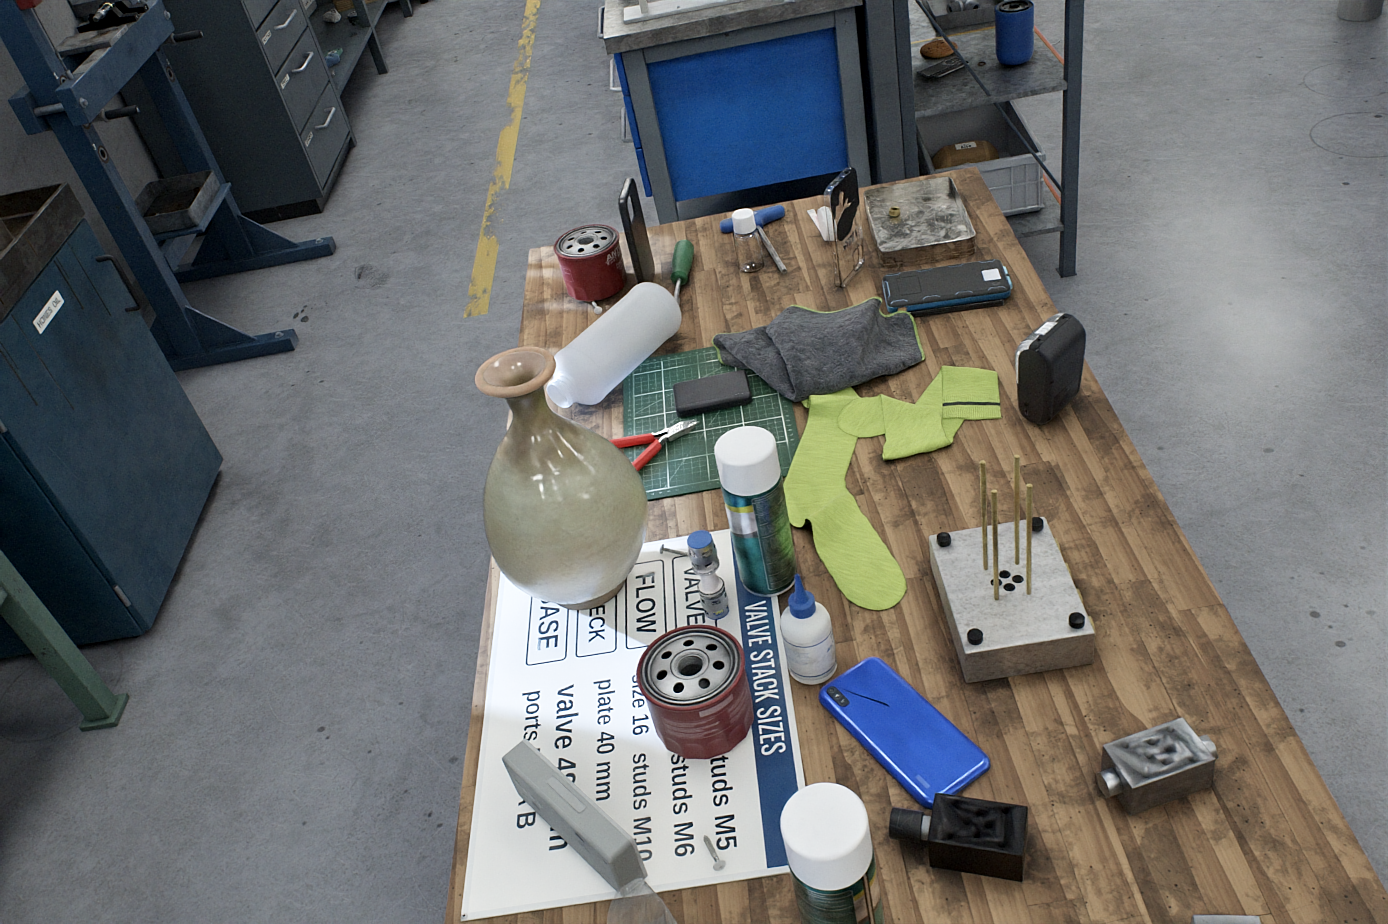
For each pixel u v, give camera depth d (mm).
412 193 4291
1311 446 2454
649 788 1054
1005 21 2829
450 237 3950
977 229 1720
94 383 2552
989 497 1274
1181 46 4113
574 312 1738
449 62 5375
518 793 1065
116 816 2242
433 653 2433
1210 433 2539
